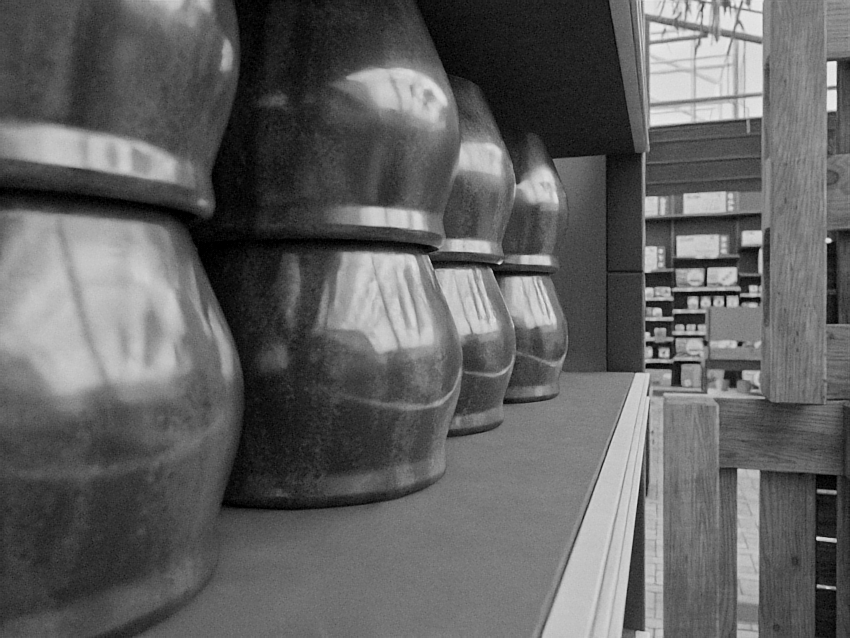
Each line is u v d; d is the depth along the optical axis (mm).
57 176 181
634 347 952
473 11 484
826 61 1370
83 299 185
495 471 396
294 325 315
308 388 312
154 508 197
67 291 183
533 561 257
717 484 1347
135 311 196
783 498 1419
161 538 204
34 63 174
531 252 665
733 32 9954
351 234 325
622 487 364
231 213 326
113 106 191
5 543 170
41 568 177
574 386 796
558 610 218
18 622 177
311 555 265
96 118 188
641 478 953
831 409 1369
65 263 185
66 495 175
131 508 190
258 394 313
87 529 182
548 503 332
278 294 321
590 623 210
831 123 10769
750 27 10953
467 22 502
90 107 186
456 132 365
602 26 512
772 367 1313
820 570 1425
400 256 350
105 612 191
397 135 327
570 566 255
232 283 329
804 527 1408
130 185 197
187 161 221
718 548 1350
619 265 956
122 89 191
